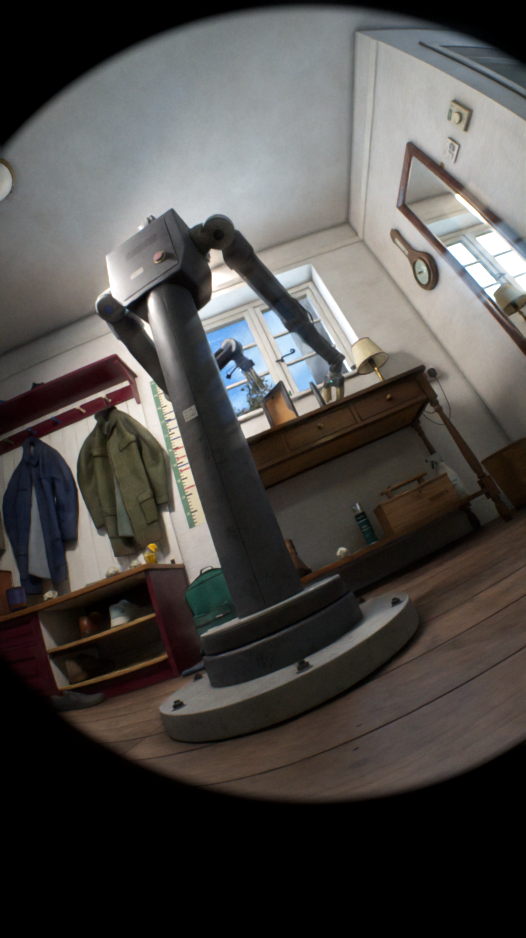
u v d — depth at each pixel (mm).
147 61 1375
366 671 471
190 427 831
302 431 1599
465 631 474
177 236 1064
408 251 2125
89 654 1498
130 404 2164
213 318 2675
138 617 1457
